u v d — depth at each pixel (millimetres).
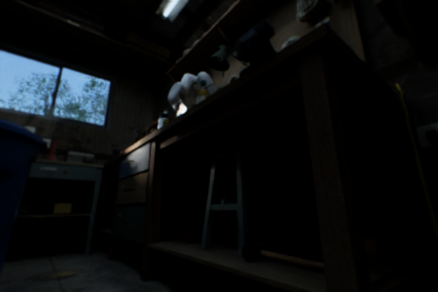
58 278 1290
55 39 2362
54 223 2122
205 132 1325
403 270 739
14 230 1943
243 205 959
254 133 1355
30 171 1808
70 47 2482
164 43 3221
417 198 844
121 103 2779
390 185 836
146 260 1228
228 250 1024
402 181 830
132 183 1607
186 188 1545
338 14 1185
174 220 1439
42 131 2219
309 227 1148
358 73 753
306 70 632
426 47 899
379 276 620
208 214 1094
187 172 1578
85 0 2635
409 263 759
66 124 2360
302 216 1187
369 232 944
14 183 969
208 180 1676
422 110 876
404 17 838
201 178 1641
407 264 762
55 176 1902
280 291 1043
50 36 2320
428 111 861
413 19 915
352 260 466
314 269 683
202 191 1621
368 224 951
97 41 2399
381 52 1024
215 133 1346
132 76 2951
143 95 2990
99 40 2385
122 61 2736
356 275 458
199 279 1234
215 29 1849
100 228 2255
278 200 1322
